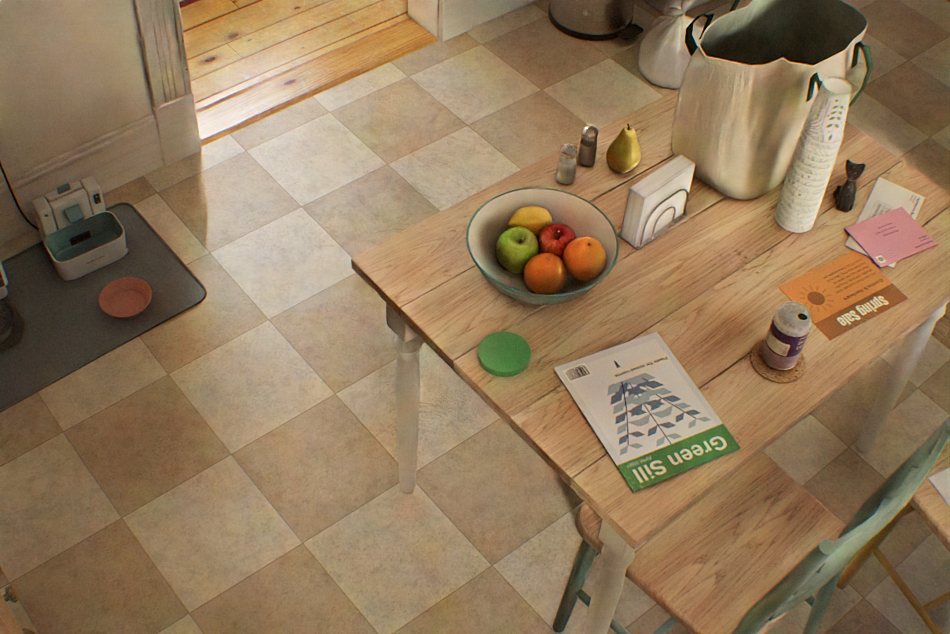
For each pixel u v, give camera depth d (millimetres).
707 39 2191
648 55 3685
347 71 3719
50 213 3029
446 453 2782
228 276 3119
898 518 2330
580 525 2152
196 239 3204
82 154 3158
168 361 2919
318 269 3152
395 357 2966
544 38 3898
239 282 3107
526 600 2535
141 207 3277
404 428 2494
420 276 2131
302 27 3878
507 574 2576
